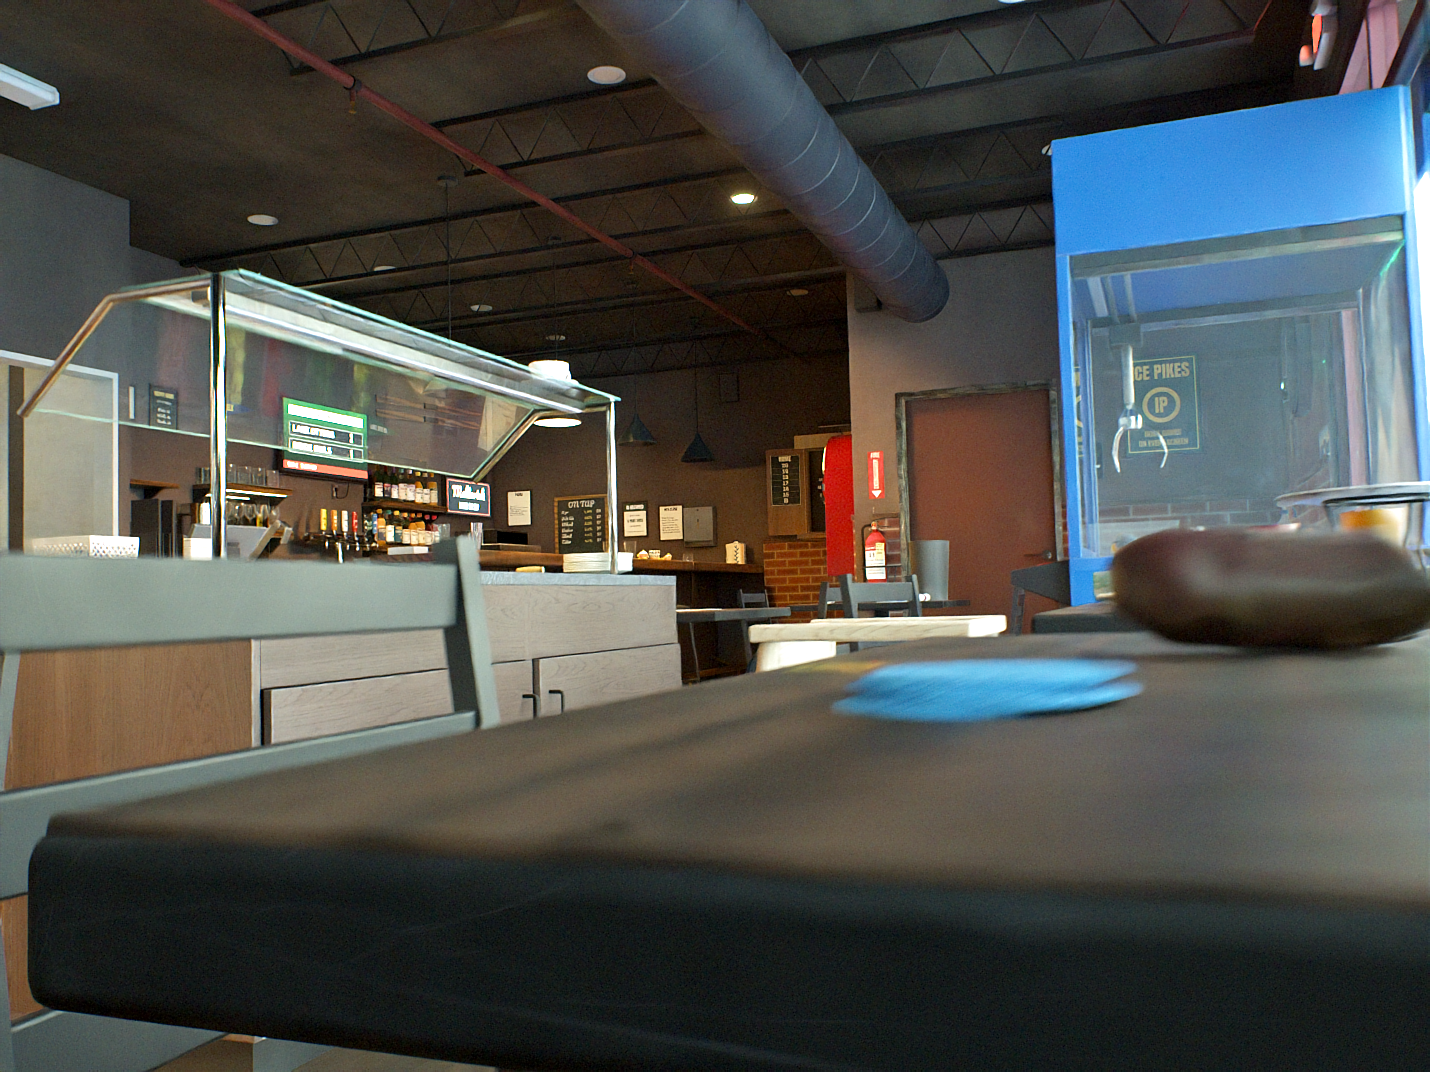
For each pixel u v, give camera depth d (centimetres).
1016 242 726.8
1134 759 22.1
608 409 340.2
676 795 19.5
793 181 469.1
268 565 64.7
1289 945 12.6
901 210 728.5
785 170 457.1
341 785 21.7
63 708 205.2
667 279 736.2
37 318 613.2
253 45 492.7
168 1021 18.1
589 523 1104.0
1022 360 722.5
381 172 639.9
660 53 355.4
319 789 21.3
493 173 547.7
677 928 15.0
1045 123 590.6
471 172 567.0
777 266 843.3
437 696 234.8
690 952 14.9
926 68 532.8
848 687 41.6
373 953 16.6
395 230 727.4
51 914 18.8
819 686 42.4
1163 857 14.0
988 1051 13.6
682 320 997.0
